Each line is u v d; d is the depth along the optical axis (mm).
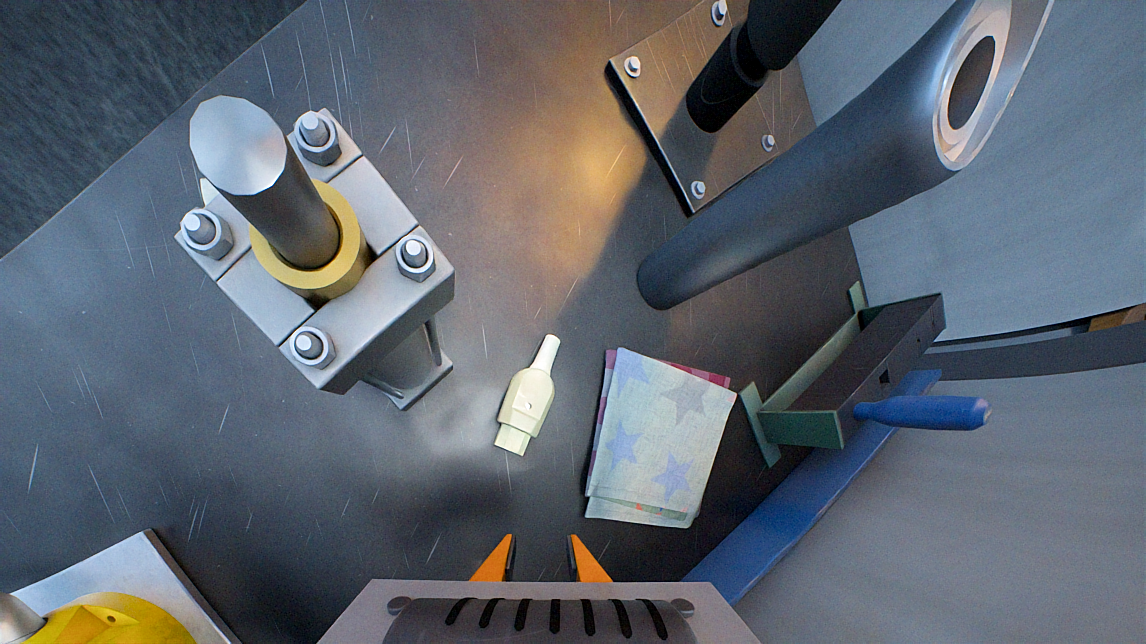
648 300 265
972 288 780
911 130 87
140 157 150
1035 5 83
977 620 189
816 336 333
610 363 270
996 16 81
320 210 58
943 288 838
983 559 209
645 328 277
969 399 182
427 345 177
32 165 545
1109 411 209
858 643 238
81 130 548
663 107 214
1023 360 280
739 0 208
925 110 83
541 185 220
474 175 207
